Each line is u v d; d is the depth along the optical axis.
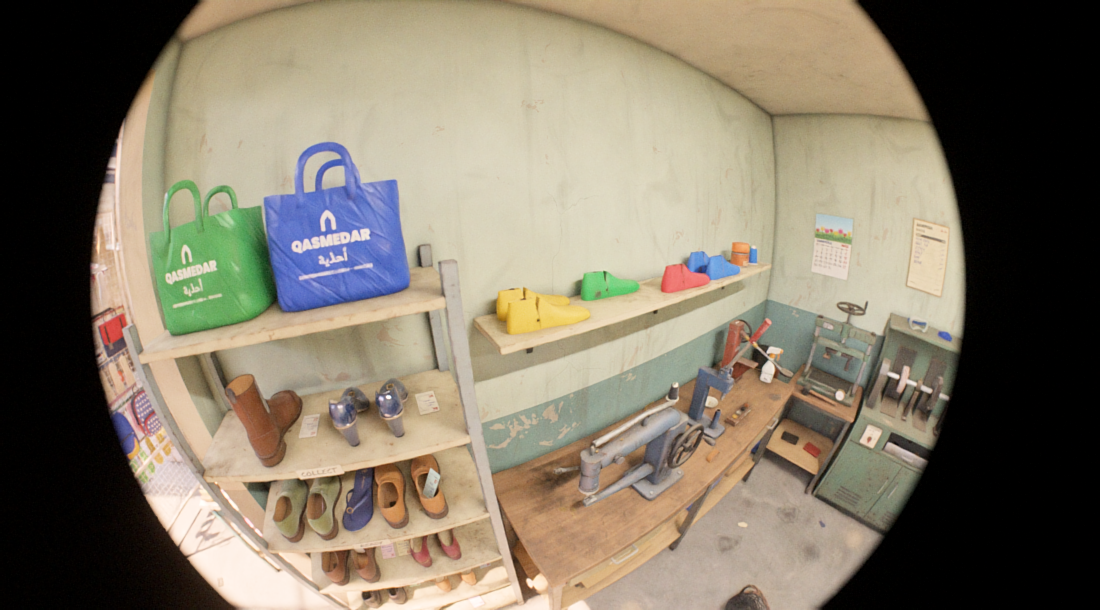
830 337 1.476
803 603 0.471
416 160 0.749
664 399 1.483
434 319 0.836
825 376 1.368
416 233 0.796
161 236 0.289
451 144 0.779
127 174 0.245
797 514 1.102
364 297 0.529
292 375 0.704
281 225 0.429
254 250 0.461
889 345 0.968
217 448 0.425
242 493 0.544
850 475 0.915
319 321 0.433
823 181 1.364
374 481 0.779
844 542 0.669
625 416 1.396
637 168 1.083
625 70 0.963
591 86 0.919
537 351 1.061
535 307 0.800
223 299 0.393
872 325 1.148
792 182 1.596
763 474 1.557
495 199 0.874
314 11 0.476
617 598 0.989
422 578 0.668
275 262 0.443
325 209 0.461
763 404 1.261
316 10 0.477
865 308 1.073
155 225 0.373
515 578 0.873
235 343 0.362
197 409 0.467
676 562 1.131
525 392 1.080
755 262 1.370
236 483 0.533
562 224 0.991
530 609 0.978
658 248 1.223
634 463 1.092
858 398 1.122
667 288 1.028
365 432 0.602
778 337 1.903
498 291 0.872
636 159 1.072
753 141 1.481
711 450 1.068
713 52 0.929
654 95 1.049
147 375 0.254
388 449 0.557
